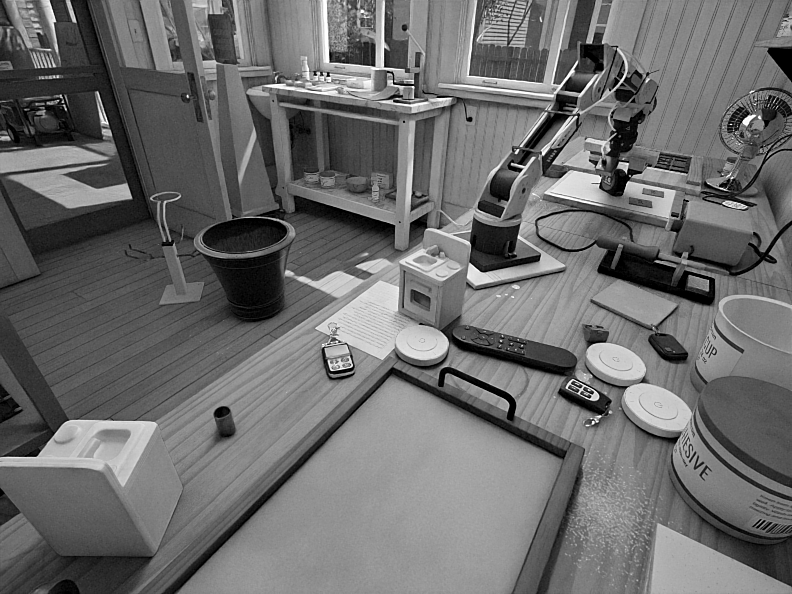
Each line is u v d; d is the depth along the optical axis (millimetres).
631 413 499
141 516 334
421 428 469
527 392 539
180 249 2675
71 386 1652
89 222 2721
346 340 613
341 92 2556
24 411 898
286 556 350
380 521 379
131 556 353
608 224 1033
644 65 2048
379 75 2632
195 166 2421
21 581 335
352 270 2524
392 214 2687
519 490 409
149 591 313
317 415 495
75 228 2664
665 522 398
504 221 778
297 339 612
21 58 5121
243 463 437
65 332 1933
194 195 2561
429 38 2576
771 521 359
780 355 450
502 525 379
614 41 2055
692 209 901
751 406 390
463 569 347
